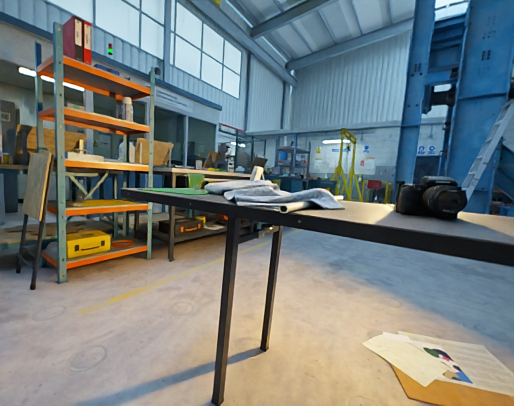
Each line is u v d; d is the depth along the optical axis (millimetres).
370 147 8696
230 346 1114
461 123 4478
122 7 6799
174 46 8234
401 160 5058
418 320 1427
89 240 1815
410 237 401
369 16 11079
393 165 8299
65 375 907
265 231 923
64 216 1603
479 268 2464
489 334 1327
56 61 1483
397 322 1393
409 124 4948
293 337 1205
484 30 4245
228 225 751
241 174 2843
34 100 5332
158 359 1011
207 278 1838
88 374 917
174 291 1604
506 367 1082
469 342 1248
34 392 832
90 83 1954
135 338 1130
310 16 11016
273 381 935
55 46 1471
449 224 482
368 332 1281
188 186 2179
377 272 2179
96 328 1185
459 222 521
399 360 1076
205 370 969
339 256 2590
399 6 10492
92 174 2188
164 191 870
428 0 4680
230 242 750
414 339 1237
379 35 11751
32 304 1357
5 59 2901
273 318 1360
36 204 1555
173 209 2104
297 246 2888
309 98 15030
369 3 10301
